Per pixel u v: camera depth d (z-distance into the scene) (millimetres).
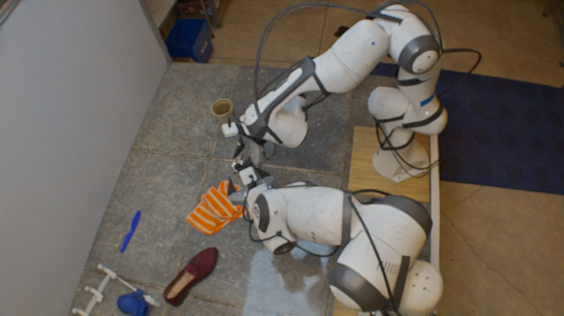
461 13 2903
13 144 930
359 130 1490
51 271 1123
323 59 842
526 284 1776
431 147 1438
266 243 947
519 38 2711
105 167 1401
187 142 1555
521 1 2960
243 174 984
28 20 911
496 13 2884
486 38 2731
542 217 1954
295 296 1197
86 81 1223
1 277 902
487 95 2416
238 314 1181
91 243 1346
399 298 551
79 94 1196
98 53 1264
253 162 1116
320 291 1197
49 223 1107
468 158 2186
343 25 2901
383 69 2623
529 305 1717
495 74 2532
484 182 2106
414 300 570
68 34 1091
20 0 847
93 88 1267
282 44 2859
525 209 1994
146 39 1574
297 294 1199
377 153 1361
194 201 1410
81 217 1276
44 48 997
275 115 912
